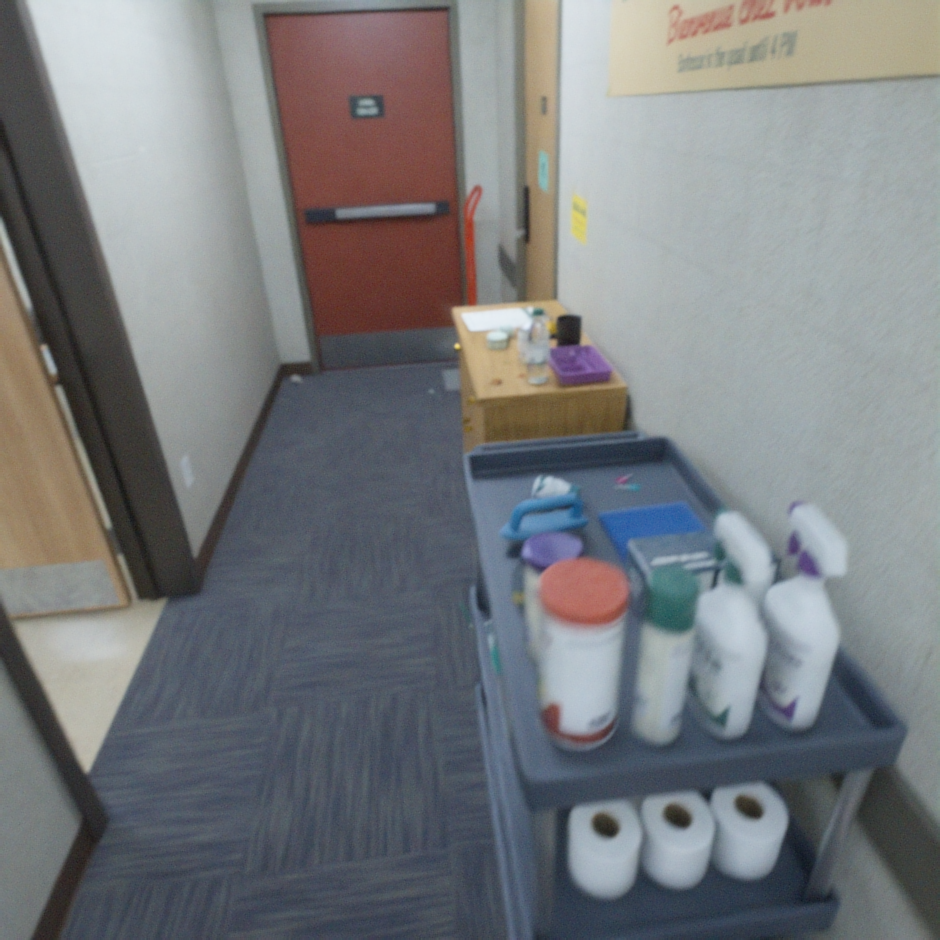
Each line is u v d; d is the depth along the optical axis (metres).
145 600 2.507
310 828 1.687
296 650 2.242
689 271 1.425
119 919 1.515
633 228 1.751
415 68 3.794
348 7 3.584
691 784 0.777
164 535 2.391
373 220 4.154
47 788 1.502
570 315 2.127
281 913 1.511
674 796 1.051
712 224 1.299
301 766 1.846
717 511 0.793
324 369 4.575
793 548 0.815
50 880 1.483
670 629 0.742
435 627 2.311
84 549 2.325
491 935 1.453
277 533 2.865
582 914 0.998
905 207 0.796
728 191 1.224
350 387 4.311
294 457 3.481
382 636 2.283
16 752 1.406
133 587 2.483
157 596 2.495
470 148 3.982
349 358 4.555
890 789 0.894
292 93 3.789
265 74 3.689
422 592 2.479
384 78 3.801
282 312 4.323
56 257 1.922
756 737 0.835
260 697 2.070
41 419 2.090
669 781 0.770
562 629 0.751
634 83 1.643
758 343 1.165
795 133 1.003
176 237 2.663
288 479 3.277
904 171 0.793
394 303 4.411
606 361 1.925
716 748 0.823
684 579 0.743
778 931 0.961
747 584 0.736
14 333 1.959
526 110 3.237
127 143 2.262
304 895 1.544
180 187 2.765
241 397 3.424
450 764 1.832
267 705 2.041
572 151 2.296
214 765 1.861
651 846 1.010
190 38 3.089
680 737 0.839
